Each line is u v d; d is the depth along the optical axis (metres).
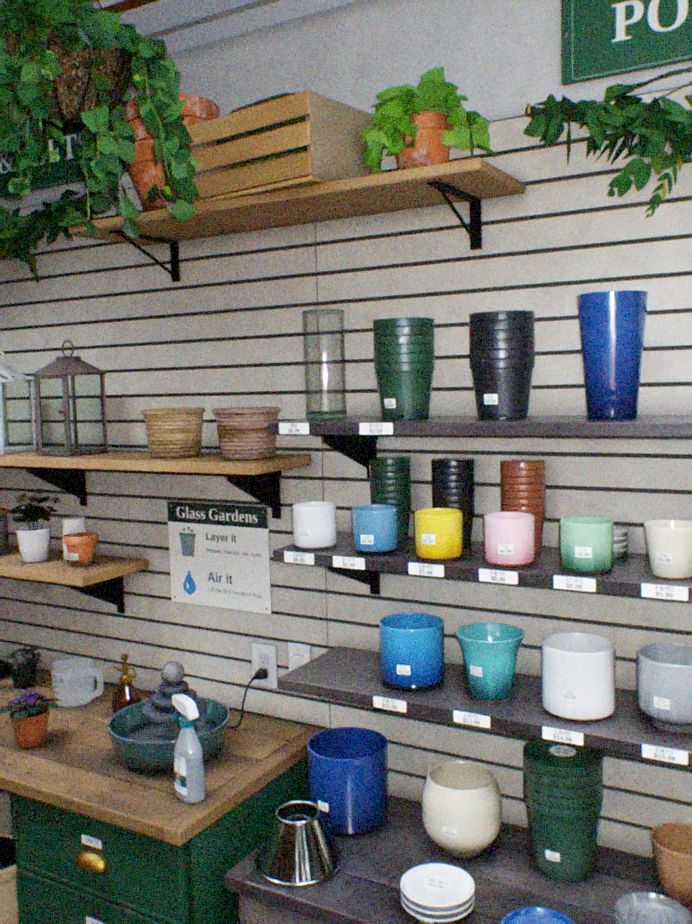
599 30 1.845
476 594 2.097
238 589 2.458
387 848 2.006
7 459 2.518
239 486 2.219
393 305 2.140
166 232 2.311
